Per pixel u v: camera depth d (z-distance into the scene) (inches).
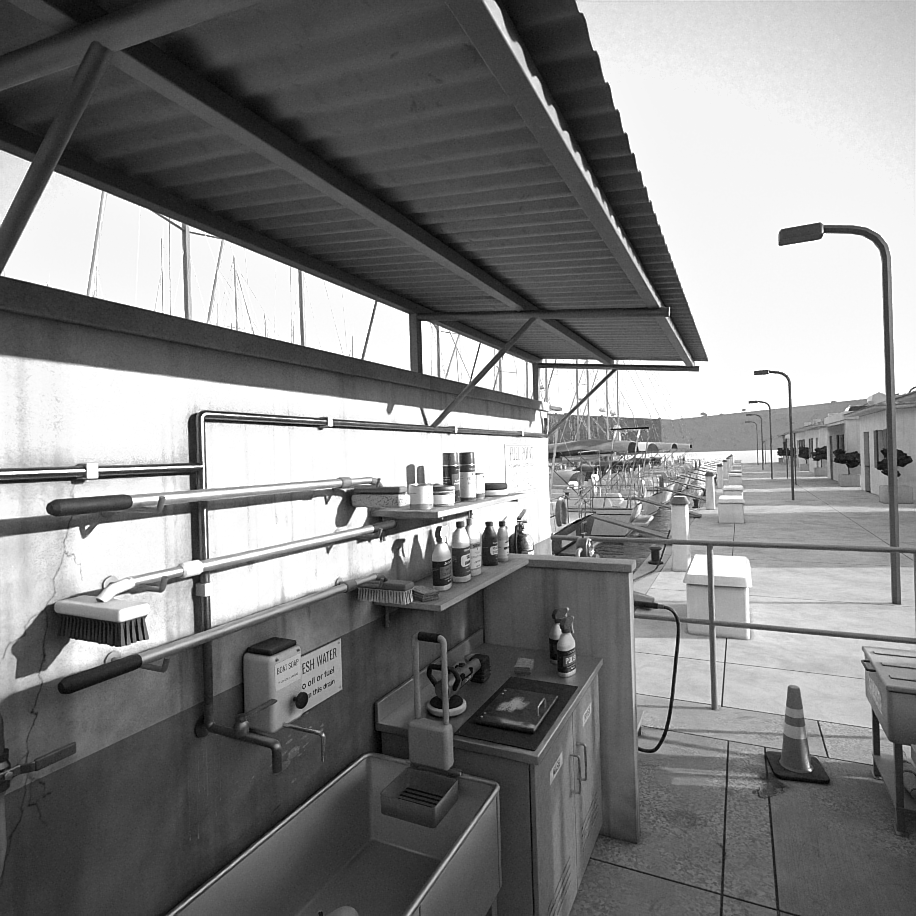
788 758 124.83
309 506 70.24
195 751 54.86
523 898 72.27
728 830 106.50
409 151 44.41
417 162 45.25
